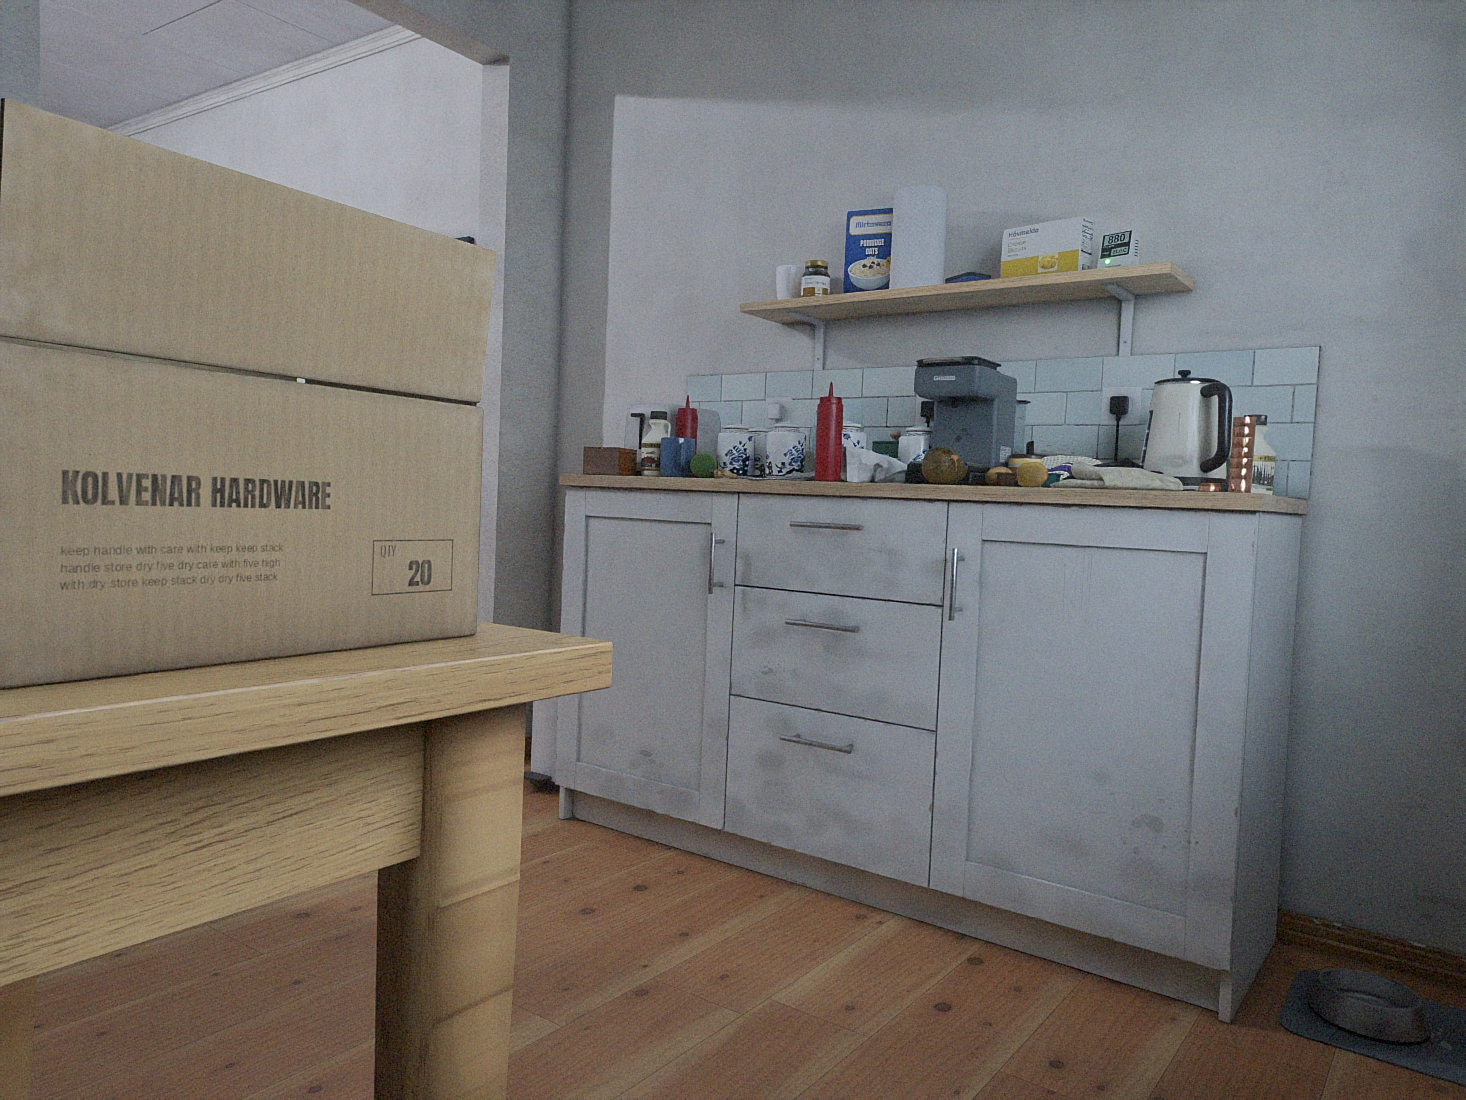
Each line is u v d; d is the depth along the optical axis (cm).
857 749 213.1
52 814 45.6
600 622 255.9
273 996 170.2
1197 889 175.6
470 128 353.3
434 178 364.6
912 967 190.0
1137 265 208.4
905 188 239.4
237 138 437.9
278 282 52.4
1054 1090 152.3
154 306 47.7
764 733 226.6
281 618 54.2
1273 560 183.9
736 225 289.2
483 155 314.7
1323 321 206.6
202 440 50.1
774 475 238.7
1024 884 193.0
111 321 46.4
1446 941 196.6
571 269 326.6
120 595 47.5
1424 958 197.6
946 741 201.6
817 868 225.0
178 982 173.9
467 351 63.1
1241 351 214.3
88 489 46.1
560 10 322.4
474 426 64.3
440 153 362.5
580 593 258.6
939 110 253.5
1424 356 197.2
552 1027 163.4
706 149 295.0
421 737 60.9
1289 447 209.5
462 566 64.2
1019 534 192.6
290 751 54.3
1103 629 184.7
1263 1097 153.8
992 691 196.9
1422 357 197.4
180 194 47.9
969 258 249.3
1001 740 196.0
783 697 223.6
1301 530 209.1
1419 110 197.5
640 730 248.6
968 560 198.5
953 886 201.2
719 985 179.6
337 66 396.4
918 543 204.6
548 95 320.4
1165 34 223.3
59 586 45.4
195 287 49.1
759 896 220.3
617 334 315.6
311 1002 168.6
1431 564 196.9
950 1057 159.8
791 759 222.6
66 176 44.1
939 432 225.6
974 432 220.9
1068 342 235.7
